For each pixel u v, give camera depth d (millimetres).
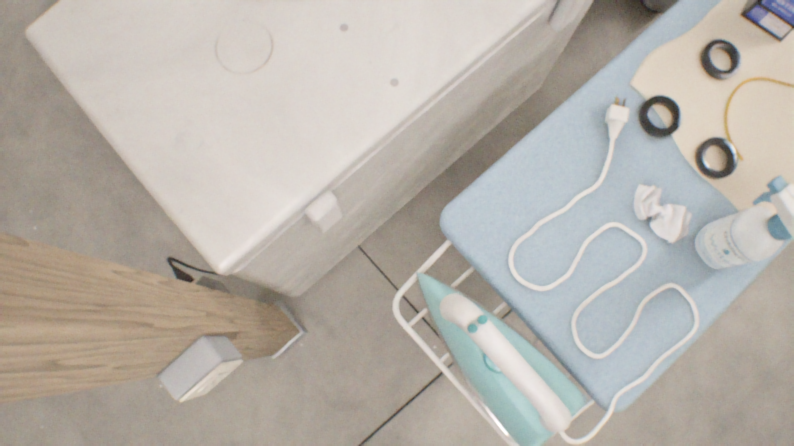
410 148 1247
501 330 892
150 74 1026
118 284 631
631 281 952
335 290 1827
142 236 1847
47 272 488
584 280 952
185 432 1771
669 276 953
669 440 1769
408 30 1036
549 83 1912
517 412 872
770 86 995
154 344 675
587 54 1925
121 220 1853
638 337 940
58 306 459
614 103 972
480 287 1829
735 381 1791
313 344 1806
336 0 1043
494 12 1041
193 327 767
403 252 1842
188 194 998
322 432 1773
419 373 1796
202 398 1784
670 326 942
